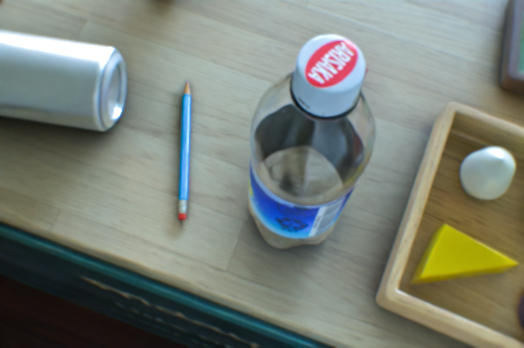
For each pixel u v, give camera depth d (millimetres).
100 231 458
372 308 444
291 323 438
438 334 438
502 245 458
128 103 500
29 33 522
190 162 482
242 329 519
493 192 442
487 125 468
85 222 461
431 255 421
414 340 436
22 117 461
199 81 510
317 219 373
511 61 502
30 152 481
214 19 534
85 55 441
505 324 436
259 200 381
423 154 492
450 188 474
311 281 450
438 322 414
